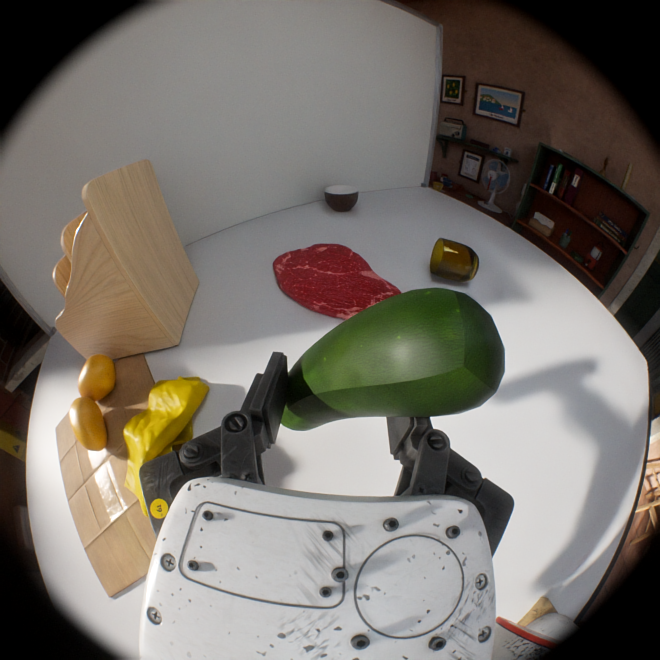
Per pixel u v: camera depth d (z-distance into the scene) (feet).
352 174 2.242
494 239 1.796
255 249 1.665
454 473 0.225
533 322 1.109
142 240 0.779
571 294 1.302
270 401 0.288
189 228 1.777
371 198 2.341
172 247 1.073
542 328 1.075
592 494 0.405
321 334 1.112
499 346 0.169
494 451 0.700
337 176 2.182
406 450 0.279
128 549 0.418
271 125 1.441
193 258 1.687
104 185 0.460
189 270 1.294
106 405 0.846
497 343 0.169
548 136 1.970
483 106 2.750
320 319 1.173
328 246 1.515
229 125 1.267
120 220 0.604
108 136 0.713
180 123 1.029
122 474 0.637
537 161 2.282
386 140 2.039
